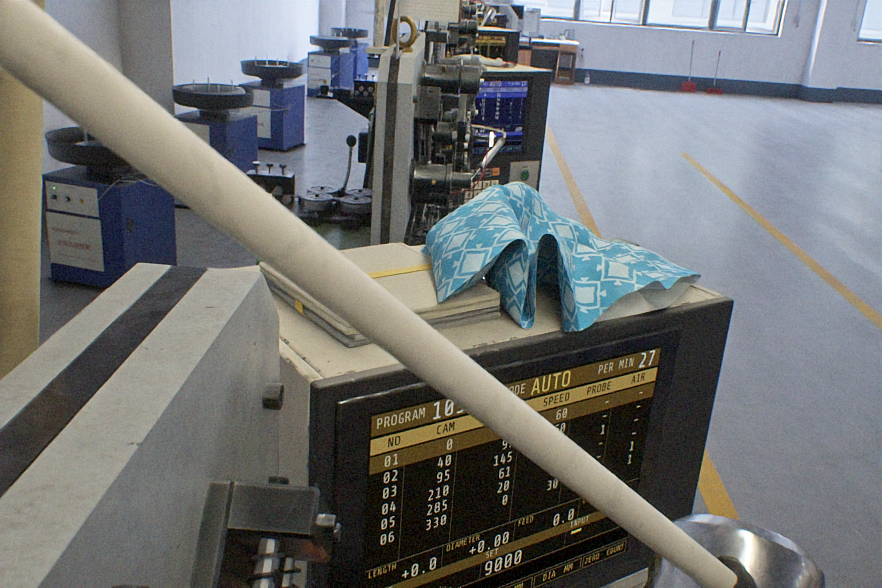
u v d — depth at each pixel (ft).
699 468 2.932
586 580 2.791
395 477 2.162
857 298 18.548
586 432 2.512
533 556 2.570
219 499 1.315
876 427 12.966
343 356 2.129
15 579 0.781
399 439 2.127
